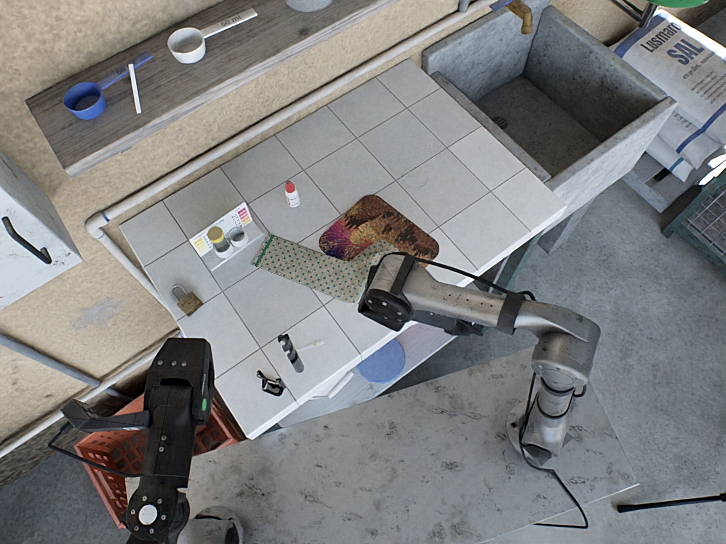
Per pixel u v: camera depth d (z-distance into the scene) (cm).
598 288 201.1
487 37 144.5
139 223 116.6
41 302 120.1
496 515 96.2
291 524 96.6
